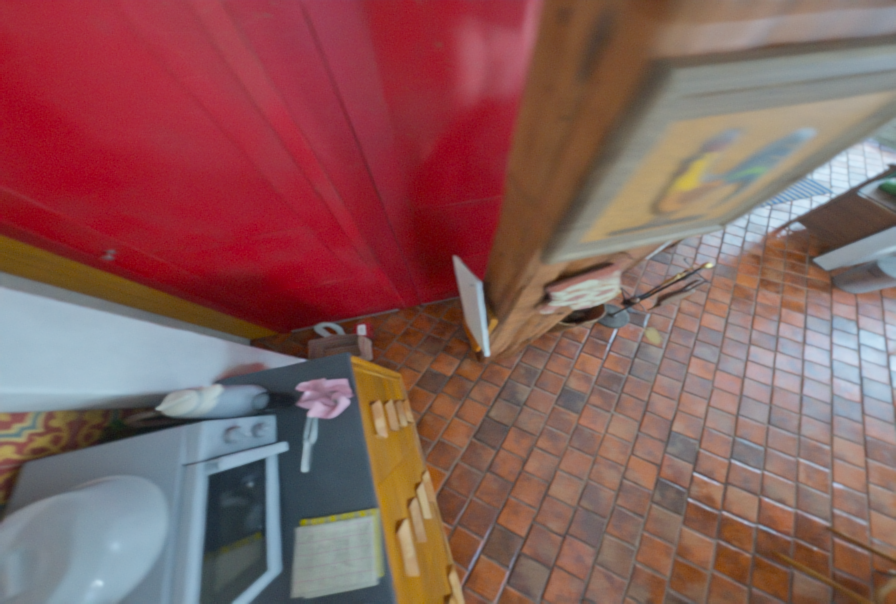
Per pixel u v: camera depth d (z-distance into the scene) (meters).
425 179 0.892
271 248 1.036
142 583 0.434
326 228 0.998
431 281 1.647
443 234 1.211
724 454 1.483
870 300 1.992
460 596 1.102
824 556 1.268
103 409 0.682
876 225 1.917
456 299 2.005
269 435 0.726
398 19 0.513
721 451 1.491
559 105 0.265
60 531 0.468
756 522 1.337
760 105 0.208
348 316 1.863
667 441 1.520
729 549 1.282
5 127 0.528
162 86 0.526
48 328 0.525
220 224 0.872
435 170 0.867
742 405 1.615
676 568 1.248
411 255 1.306
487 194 1.031
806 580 1.227
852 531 1.316
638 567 1.250
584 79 0.235
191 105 0.564
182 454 0.529
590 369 1.728
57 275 0.904
